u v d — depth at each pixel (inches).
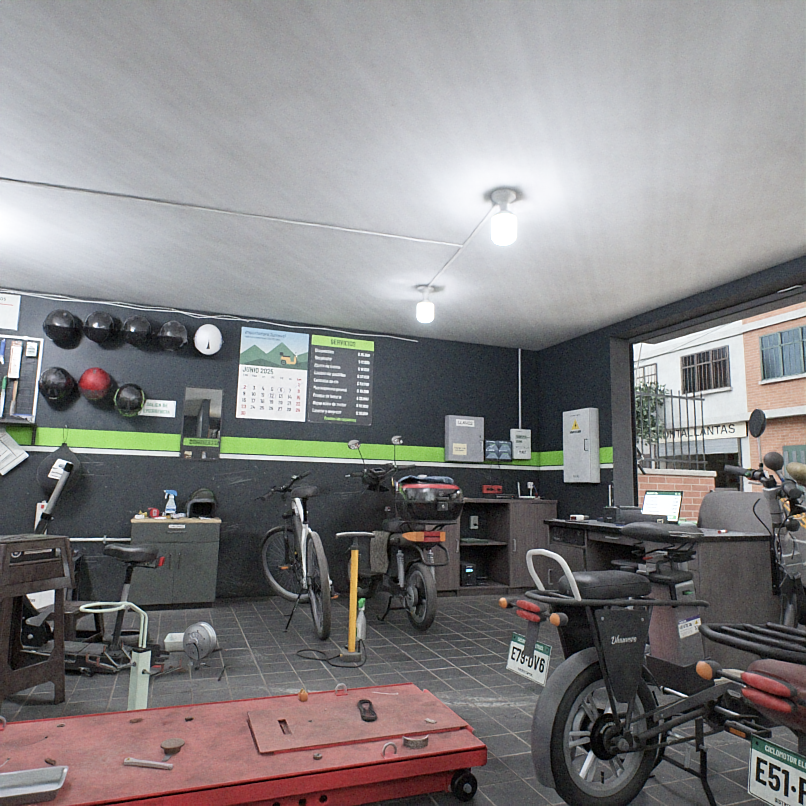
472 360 234.99
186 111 92.59
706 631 42.44
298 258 151.73
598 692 110.24
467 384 232.86
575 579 68.59
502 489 232.54
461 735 73.43
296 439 206.38
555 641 146.74
